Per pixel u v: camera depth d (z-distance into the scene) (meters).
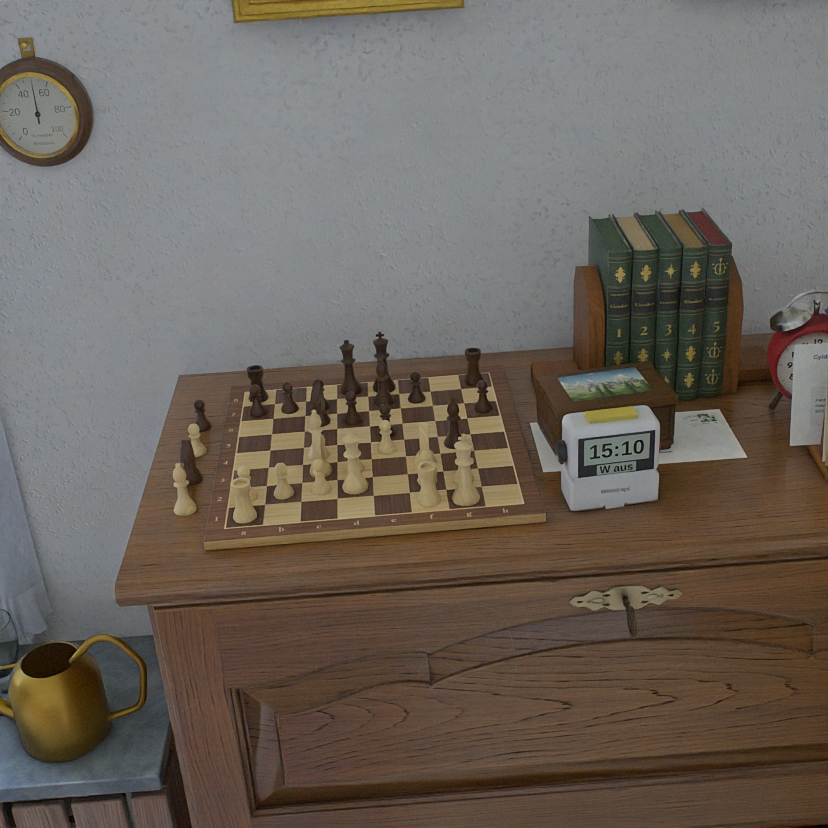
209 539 1.152
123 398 1.542
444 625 1.164
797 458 1.246
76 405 1.543
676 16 1.349
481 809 1.284
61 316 1.484
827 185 1.452
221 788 1.251
